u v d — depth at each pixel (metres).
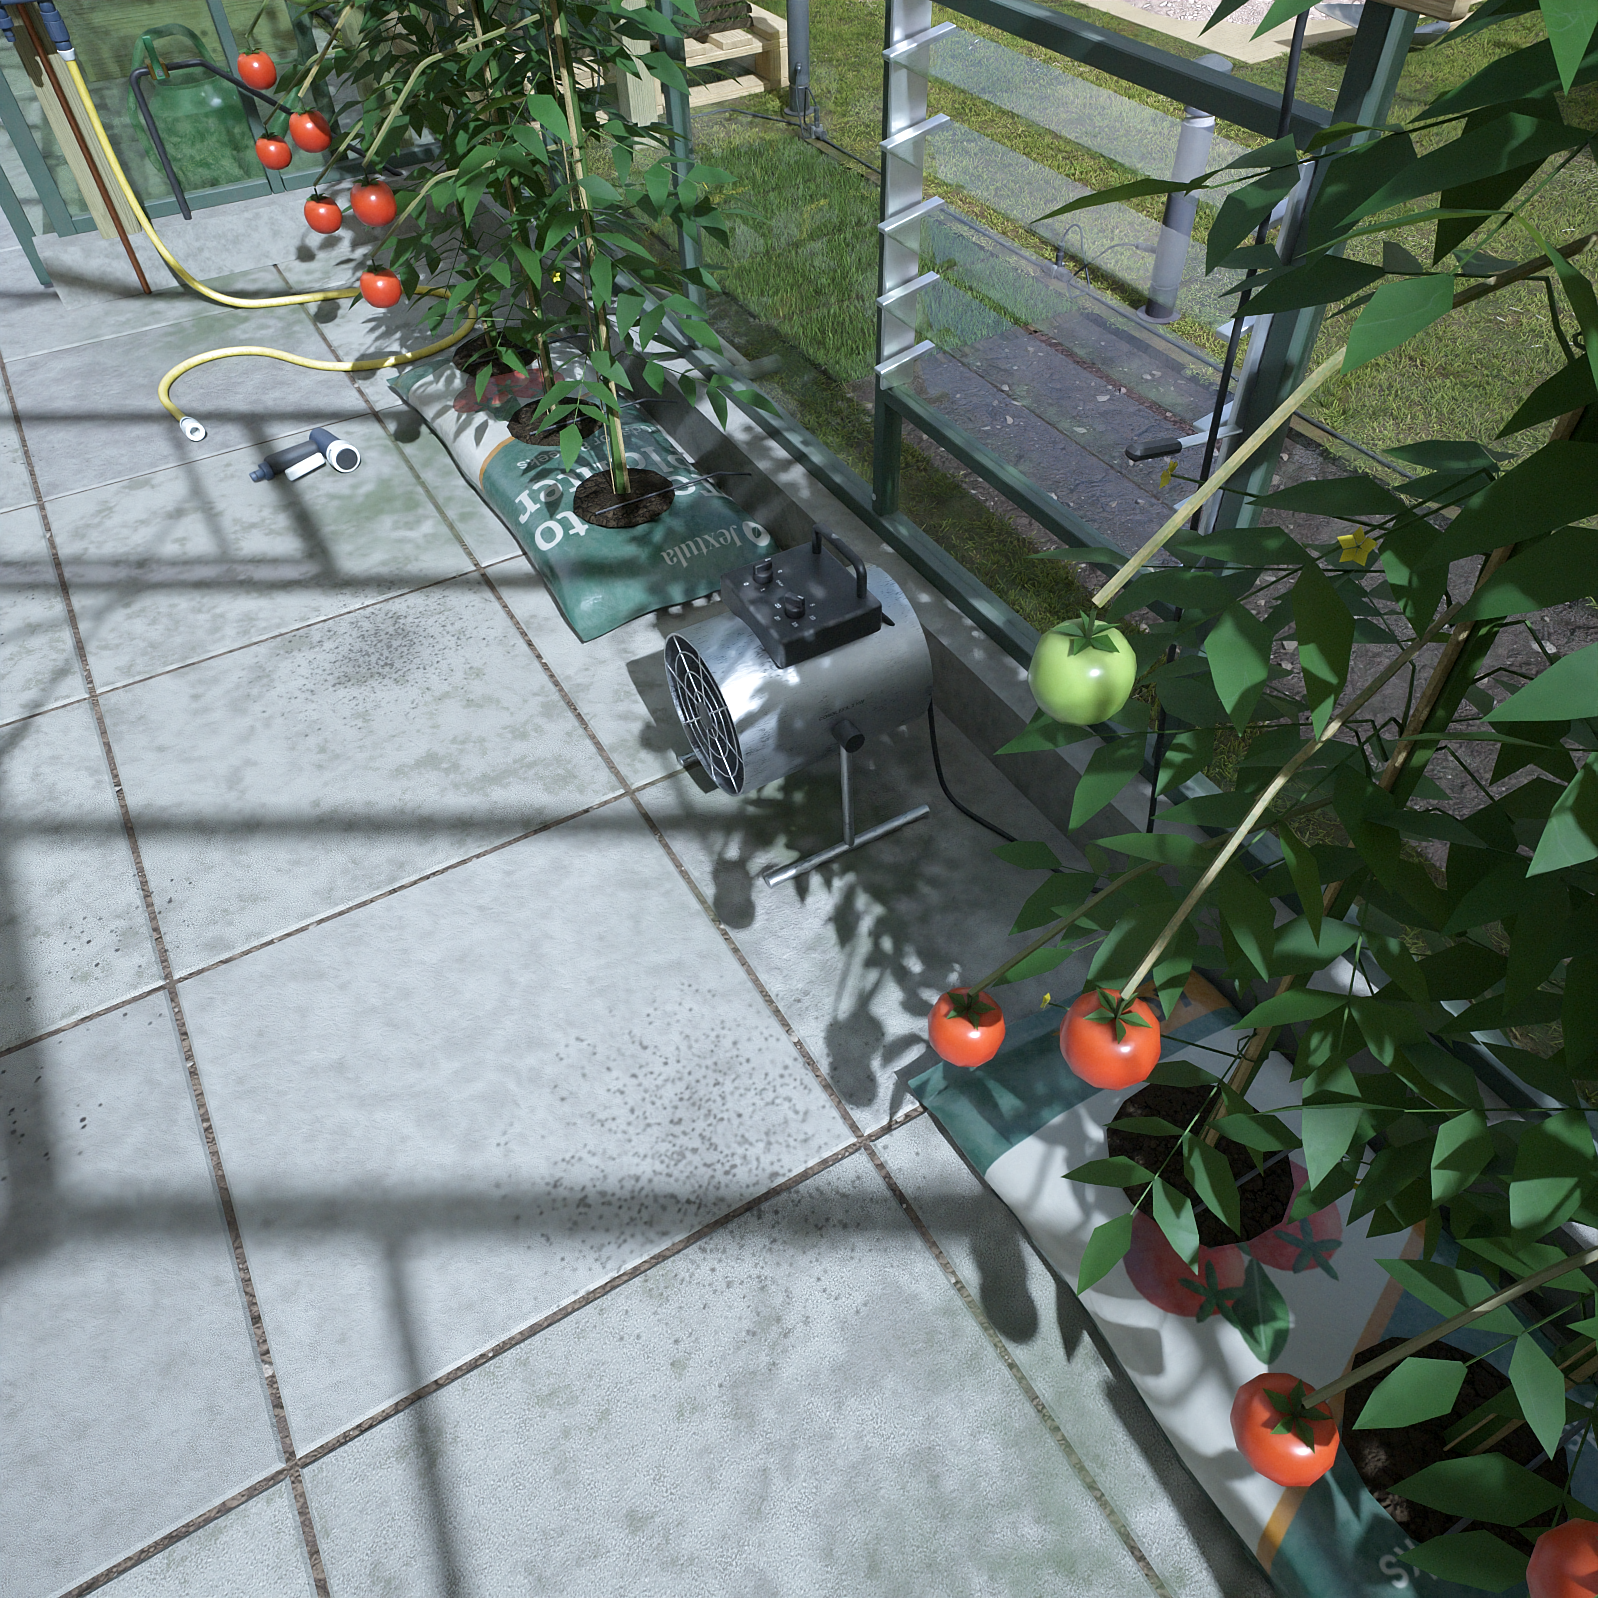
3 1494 1.061
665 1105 1.294
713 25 3.421
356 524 2.066
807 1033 1.350
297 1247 1.200
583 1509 1.037
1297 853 0.668
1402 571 0.560
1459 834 0.639
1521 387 2.256
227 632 1.872
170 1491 1.057
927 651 1.411
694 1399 1.093
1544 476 0.467
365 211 1.399
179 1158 1.270
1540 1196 0.588
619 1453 1.065
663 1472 1.054
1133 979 0.592
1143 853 0.686
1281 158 0.525
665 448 2.042
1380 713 1.713
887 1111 1.282
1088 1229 1.105
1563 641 1.807
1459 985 0.729
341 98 3.568
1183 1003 1.277
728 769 1.427
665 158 1.527
